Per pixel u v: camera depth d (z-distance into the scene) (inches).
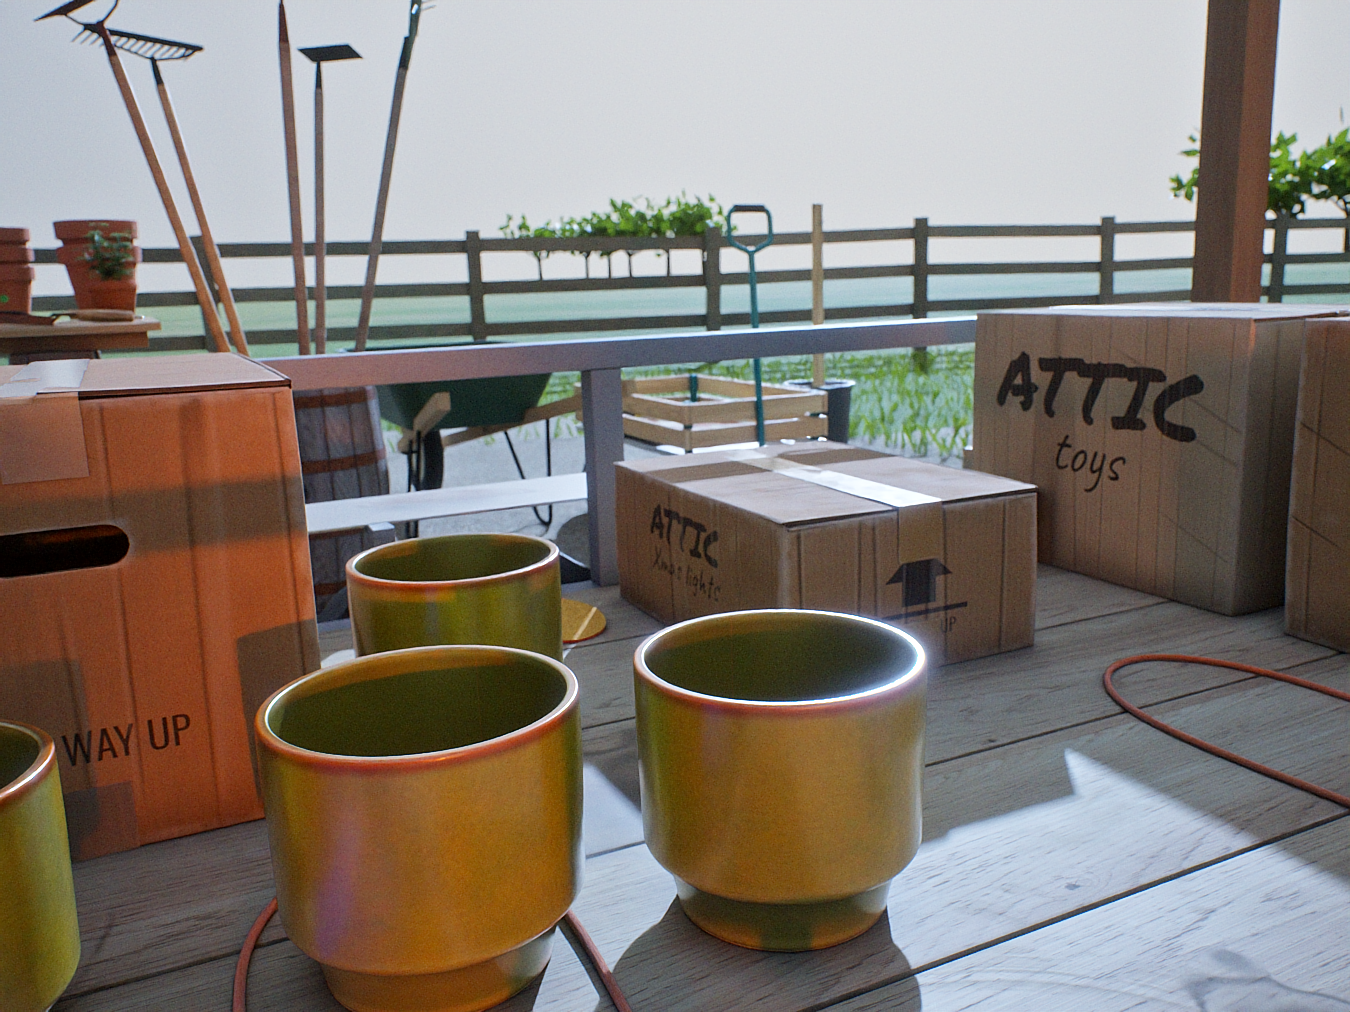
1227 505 46.04
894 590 40.37
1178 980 23.28
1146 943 24.58
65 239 113.98
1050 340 53.65
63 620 28.59
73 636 28.74
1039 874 27.50
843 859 23.45
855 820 23.36
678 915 26.26
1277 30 82.72
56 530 34.22
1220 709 37.17
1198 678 39.98
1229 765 33.05
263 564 30.55
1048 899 26.40
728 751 23.03
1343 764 32.87
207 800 30.90
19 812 19.94
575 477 62.22
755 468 48.57
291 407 30.26
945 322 61.29
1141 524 50.09
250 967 24.79
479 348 50.09
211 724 30.62
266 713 23.11
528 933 22.41
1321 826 29.37
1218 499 46.39
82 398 29.01
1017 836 29.36
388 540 51.06
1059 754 34.18
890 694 23.28
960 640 42.12
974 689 39.65
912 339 60.49
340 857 21.11
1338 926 24.96
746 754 22.90
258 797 31.51
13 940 19.83
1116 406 50.50
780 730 22.67
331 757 20.82
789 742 22.71
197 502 29.56
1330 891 26.35
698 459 51.30
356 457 113.04
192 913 27.03
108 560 34.93
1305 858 27.82
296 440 30.45
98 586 28.82
